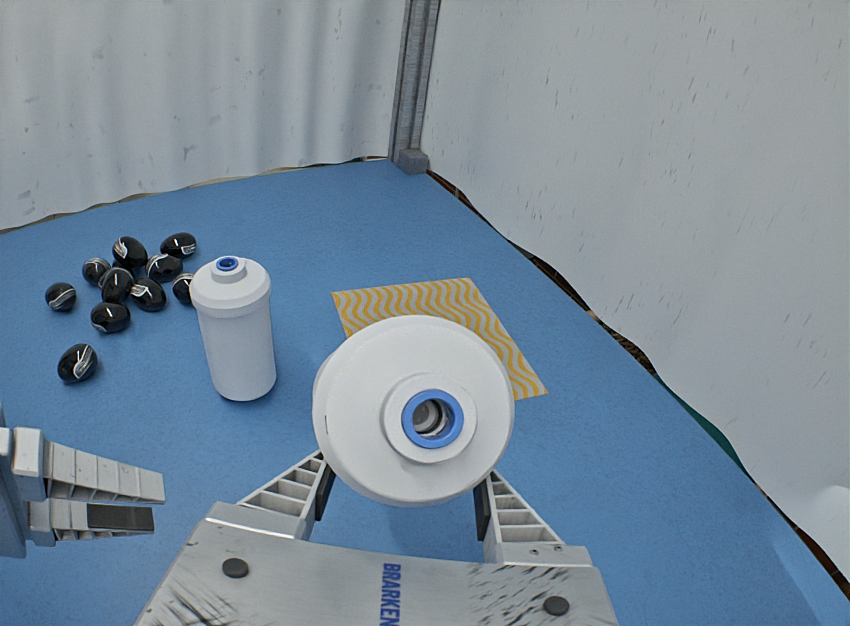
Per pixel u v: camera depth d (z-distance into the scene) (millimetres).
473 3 670
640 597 352
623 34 473
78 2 496
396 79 822
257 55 691
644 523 409
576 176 617
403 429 147
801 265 372
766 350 429
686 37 396
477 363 164
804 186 344
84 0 498
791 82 319
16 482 135
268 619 91
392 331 161
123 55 596
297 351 531
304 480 168
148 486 178
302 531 134
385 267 661
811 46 284
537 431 484
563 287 2012
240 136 779
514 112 658
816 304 369
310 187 813
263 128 788
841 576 1004
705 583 360
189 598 92
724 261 446
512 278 674
